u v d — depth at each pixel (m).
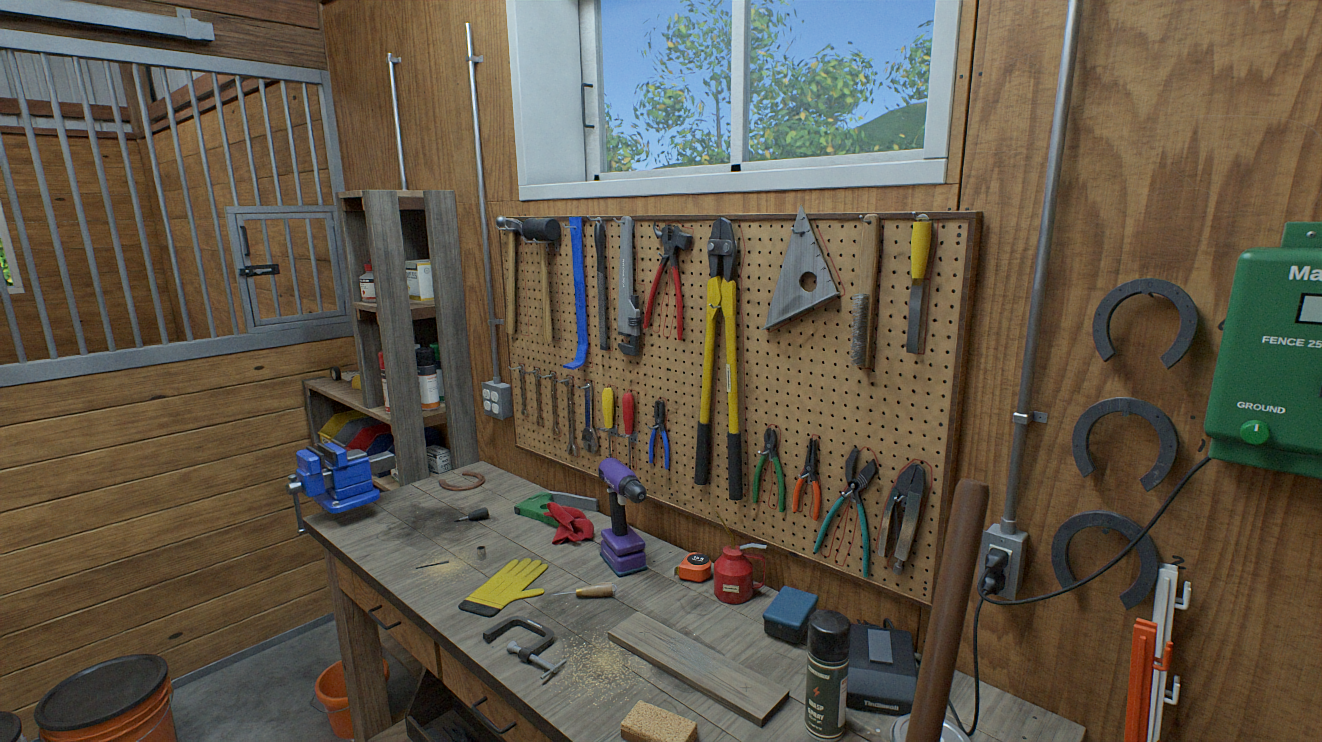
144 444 2.310
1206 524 0.922
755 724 1.089
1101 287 0.952
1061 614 1.079
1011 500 1.068
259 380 2.543
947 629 0.666
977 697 1.019
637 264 1.556
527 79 1.772
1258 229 0.826
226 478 2.515
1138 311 0.928
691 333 1.482
